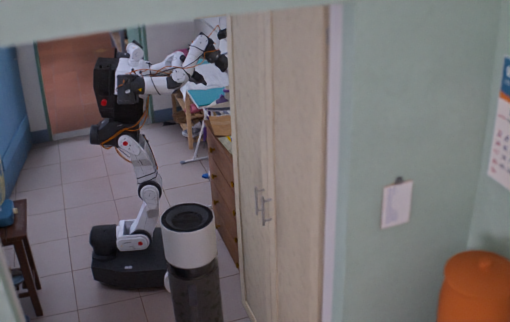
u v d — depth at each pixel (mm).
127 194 4528
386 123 1659
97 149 5228
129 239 3456
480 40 1678
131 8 1259
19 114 4913
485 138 1839
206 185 4660
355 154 1659
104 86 3039
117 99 2924
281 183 2284
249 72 2434
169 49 5512
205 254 2518
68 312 3289
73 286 3509
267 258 2625
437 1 1565
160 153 5157
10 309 1422
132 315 3294
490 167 1826
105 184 4665
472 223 1973
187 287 2559
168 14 1298
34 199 4436
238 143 2784
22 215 3127
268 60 2163
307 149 1968
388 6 1511
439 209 1888
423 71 1639
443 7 1581
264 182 2466
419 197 1828
